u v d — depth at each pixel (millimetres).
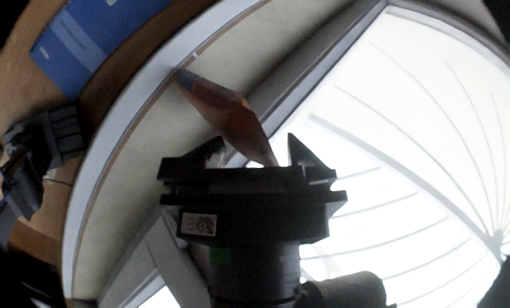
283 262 83
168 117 262
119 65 282
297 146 141
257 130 117
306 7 285
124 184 261
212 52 248
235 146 155
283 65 325
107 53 242
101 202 241
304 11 289
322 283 89
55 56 151
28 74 108
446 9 154
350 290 75
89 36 191
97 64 239
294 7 272
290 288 75
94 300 299
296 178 101
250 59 292
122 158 241
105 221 259
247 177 101
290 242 92
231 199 94
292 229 86
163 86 232
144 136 251
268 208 92
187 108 274
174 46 209
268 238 84
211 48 243
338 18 327
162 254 232
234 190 99
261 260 80
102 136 204
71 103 232
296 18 290
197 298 171
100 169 221
